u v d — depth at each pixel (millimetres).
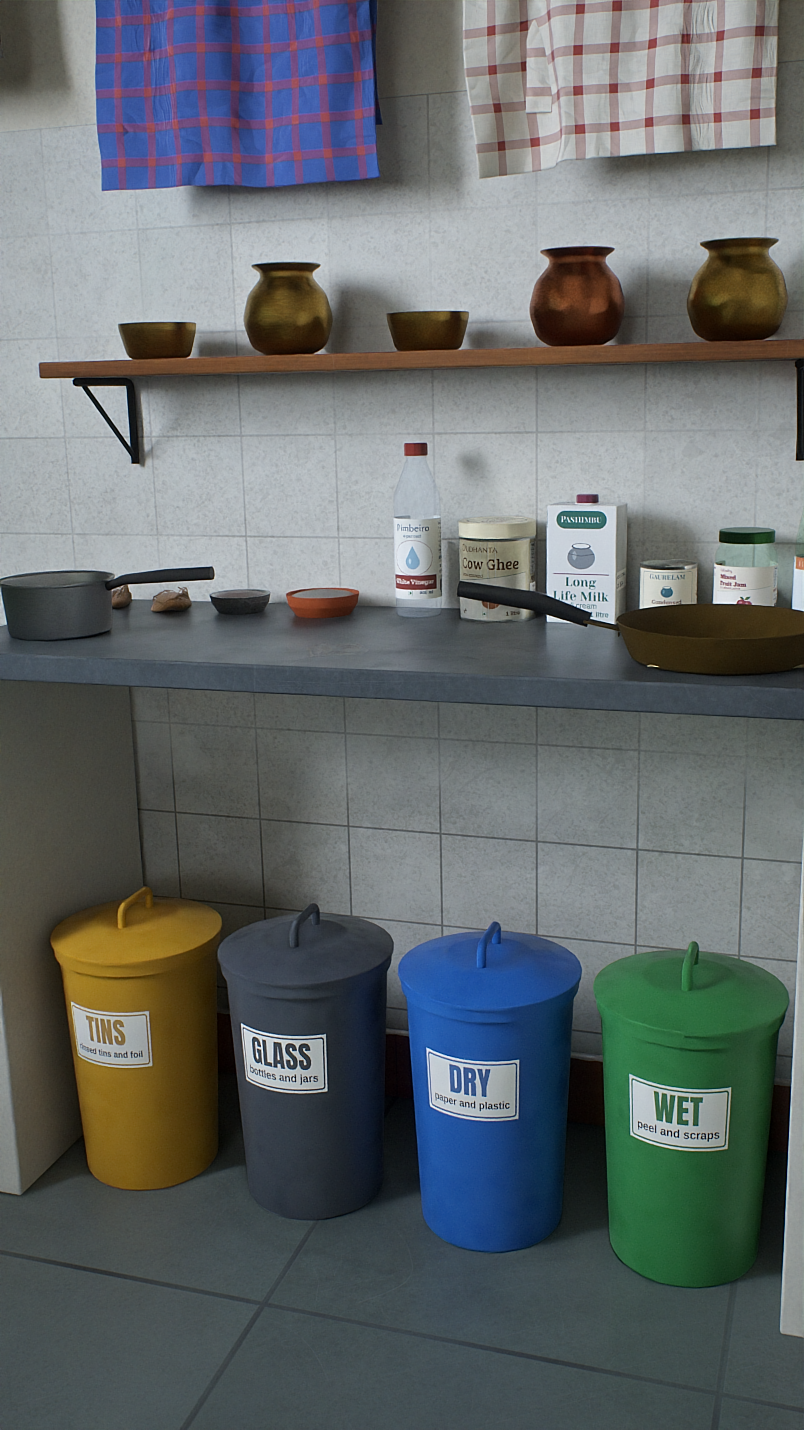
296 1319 1674
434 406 1927
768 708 1433
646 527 1875
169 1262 1789
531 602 1611
